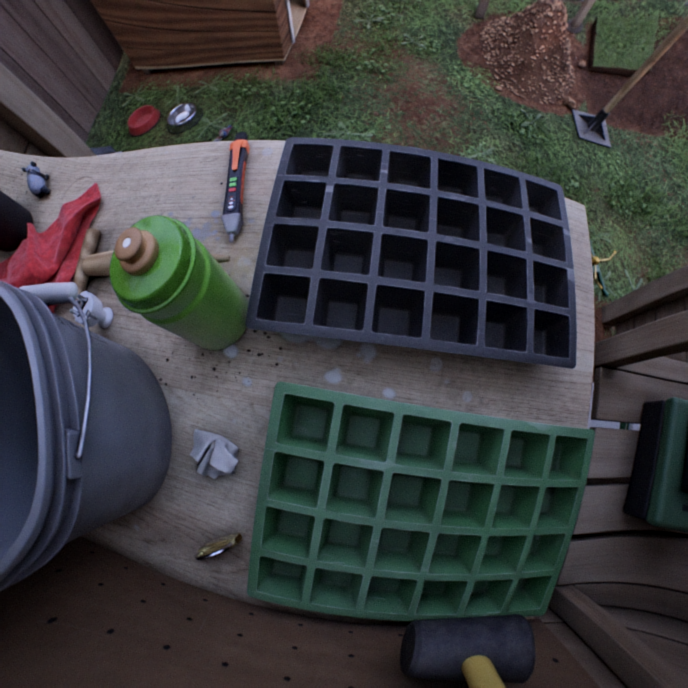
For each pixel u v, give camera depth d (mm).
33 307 196
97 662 198
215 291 301
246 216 433
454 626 232
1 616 225
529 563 352
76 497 198
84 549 325
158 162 449
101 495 244
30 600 238
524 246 380
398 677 236
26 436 334
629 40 1505
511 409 403
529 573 329
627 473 427
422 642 219
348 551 368
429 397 405
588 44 1544
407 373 409
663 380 445
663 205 1365
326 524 367
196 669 207
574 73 1518
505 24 1462
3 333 272
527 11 1348
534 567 340
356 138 1419
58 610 232
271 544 351
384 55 1511
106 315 408
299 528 386
